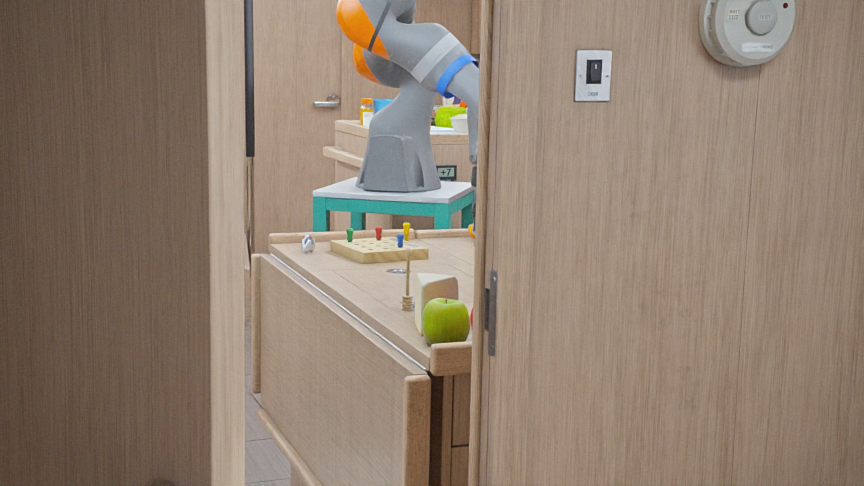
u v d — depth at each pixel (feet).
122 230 2.041
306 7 17.688
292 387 8.212
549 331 4.115
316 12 17.751
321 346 7.440
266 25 17.533
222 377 1.870
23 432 2.469
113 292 2.092
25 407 2.449
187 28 1.805
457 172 11.843
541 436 4.175
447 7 18.426
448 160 11.788
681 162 4.177
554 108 3.975
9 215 2.415
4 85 2.364
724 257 4.306
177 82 1.845
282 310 8.405
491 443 4.069
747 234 4.323
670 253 4.226
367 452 6.597
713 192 4.243
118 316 2.086
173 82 1.855
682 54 4.104
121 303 2.072
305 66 17.831
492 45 3.921
